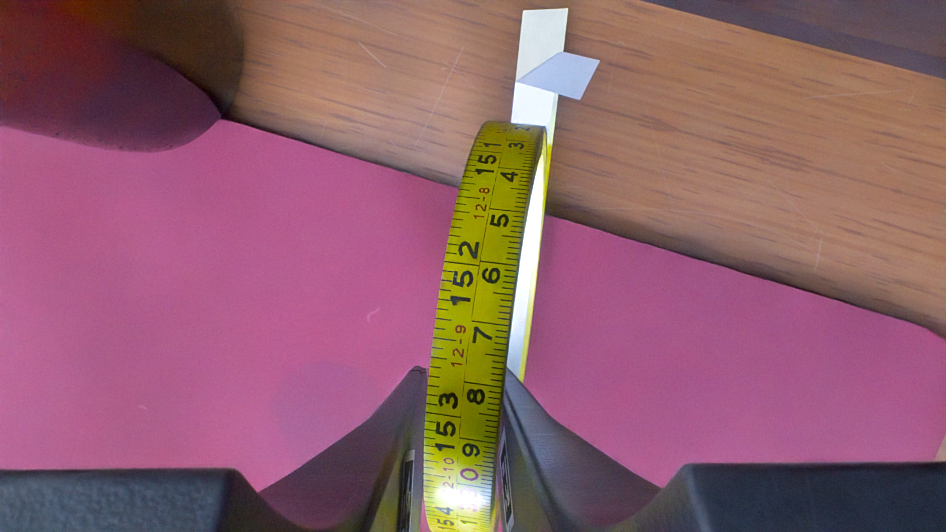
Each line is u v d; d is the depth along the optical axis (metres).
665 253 0.196
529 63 0.194
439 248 0.205
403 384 0.130
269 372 0.219
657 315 0.199
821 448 0.197
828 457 0.197
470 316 0.115
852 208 0.190
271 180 0.210
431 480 0.123
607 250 0.198
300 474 0.087
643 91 0.194
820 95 0.188
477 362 0.115
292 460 0.222
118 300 0.223
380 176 0.205
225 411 0.223
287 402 0.219
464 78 0.201
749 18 0.126
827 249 0.193
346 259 0.210
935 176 0.186
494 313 0.115
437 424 0.118
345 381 0.215
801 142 0.190
